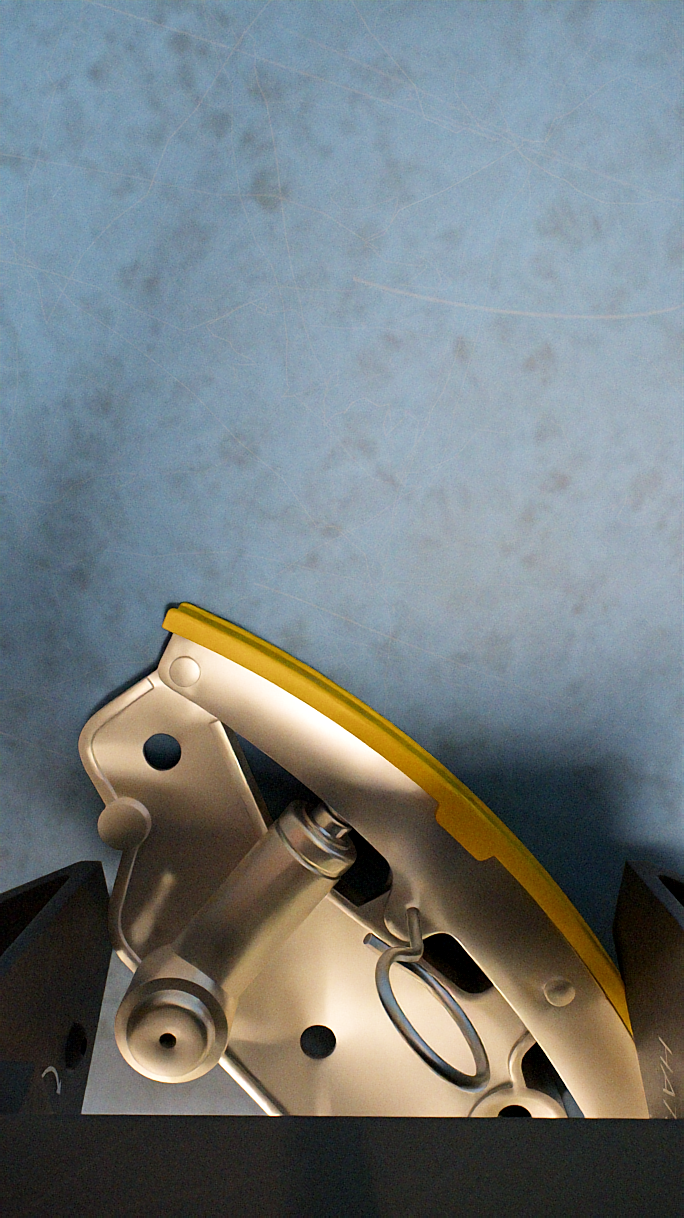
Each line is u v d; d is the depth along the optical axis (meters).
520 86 0.102
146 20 0.103
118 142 0.106
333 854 0.110
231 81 0.104
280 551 0.115
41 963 0.094
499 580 0.114
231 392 0.111
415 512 0.113
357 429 0.111
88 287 0.110
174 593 0.117
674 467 0.110
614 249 0.105
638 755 0.117
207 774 0.115
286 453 0.112
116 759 0.115
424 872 0.113
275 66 0.103
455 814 0.111
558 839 0.121
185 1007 0.108
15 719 0.122
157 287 0.109
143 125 0.106
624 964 0.114
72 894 0.104
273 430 0.112
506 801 0.120
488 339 0.108
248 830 0.116
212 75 0.104
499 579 0.114
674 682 0.115
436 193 0.105
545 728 0.117
